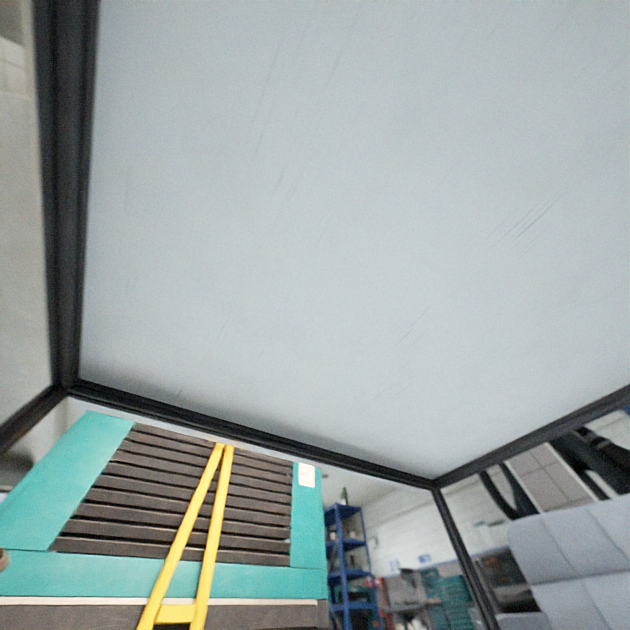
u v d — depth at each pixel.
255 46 0.224
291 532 1.190
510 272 0.377
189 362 0.466
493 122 0.265
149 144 0.264
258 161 0.277
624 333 0.467
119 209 0.301
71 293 0.341
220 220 0.314
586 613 0.912
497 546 4.928
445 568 5.537
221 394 0.529
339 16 0.215
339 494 7.602
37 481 0.861
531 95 0.252
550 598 1.005
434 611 5.362
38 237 2.336
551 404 0.606
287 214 0.313
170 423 0.549
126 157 0.270
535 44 0.231
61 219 0.279
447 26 0.221
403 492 7.268
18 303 2.756
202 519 1.035
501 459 0.722
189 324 0.412
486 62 0.236
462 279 0.381
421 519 6.471
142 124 0.254
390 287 0.384
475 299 0.405
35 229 2.291
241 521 1.141
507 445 0.719
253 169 0.282
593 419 0.603
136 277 0.357
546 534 1.120
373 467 0.758
